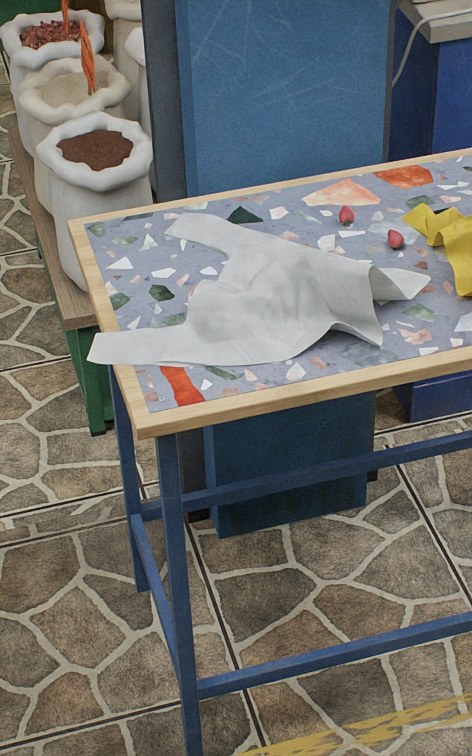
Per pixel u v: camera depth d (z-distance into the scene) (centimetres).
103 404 271.7
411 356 166.7
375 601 238.8
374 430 273.7
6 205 343.6
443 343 168.5
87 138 246.7
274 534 252.0
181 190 209.3
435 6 221.8
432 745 215.3
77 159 242.1
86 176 235.3
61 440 274.0
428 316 172.9
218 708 222.0
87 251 186.7
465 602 238.0
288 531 252.5
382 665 227.8
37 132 261.2
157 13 189.1
